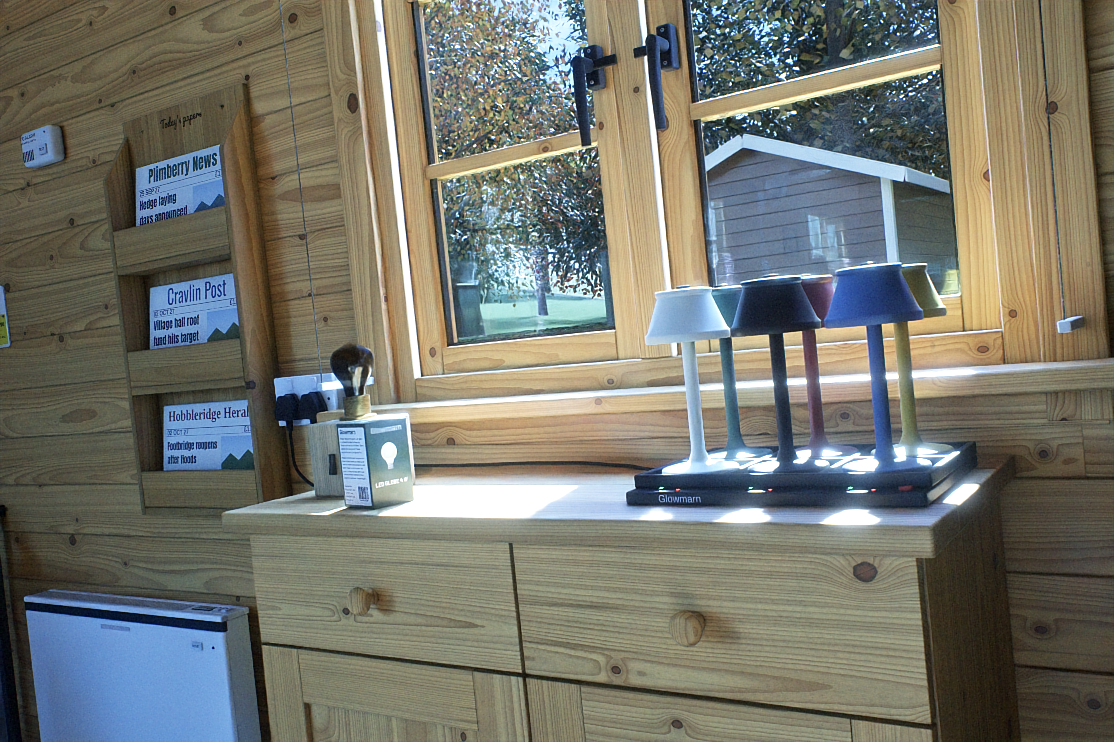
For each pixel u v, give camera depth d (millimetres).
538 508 1102
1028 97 1111
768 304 1005
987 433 1181
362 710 1244
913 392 1066
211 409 1918
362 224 1668
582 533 1014
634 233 1409
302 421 1755
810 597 914
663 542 964
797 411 1286
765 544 907
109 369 2121
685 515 976
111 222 1958
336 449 1350
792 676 930
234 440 1877
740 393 1228
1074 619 1148
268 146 1801
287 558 1296
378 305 1664
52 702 2174
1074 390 1030
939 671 891
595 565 1038
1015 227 1142
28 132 2152
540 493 1210
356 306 1691
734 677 962
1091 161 1083
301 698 1303
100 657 2061
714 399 1248
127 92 2007
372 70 1647
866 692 893
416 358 1662
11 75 2223
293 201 1778
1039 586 1165
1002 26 1132
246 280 1786
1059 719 1166
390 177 1645
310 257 1767
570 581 1057
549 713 1087
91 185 2099
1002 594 1148
